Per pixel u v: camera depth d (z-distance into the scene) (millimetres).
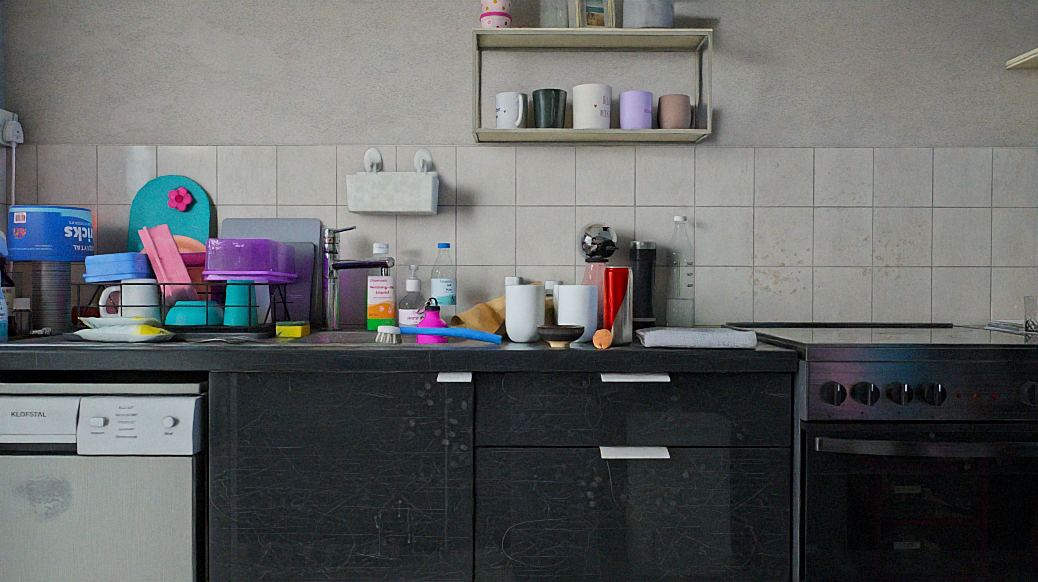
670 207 2089
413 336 1949
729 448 1517
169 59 2084
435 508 1510
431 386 1506
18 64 2083
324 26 2085
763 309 2094
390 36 2086
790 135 2095
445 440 1508
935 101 2095
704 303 2093
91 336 1571
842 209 2091
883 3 2090
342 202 2085
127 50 2084
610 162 2086
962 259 2094
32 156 2079
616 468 1516
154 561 1483
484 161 2085
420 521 1510
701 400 1515
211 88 2086
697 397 1515
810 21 2090
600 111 1955
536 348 1519
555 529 1518
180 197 2038
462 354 1486
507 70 2089
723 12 2089
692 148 2086
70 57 2083
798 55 2091
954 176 2091
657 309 2093
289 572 1511
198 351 1485
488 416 1514
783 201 2090
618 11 2087
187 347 1521
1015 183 2092
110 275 1704
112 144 2080
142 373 1652
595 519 1518
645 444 1516
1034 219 2093
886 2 2090
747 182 2089
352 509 1510
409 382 1506
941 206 2092
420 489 1509
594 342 1531
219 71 2085
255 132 2088
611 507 1518
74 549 1482
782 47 2091
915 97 2094
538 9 2086
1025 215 2093
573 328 1524
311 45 2085
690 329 1764
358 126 2089
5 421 1468
